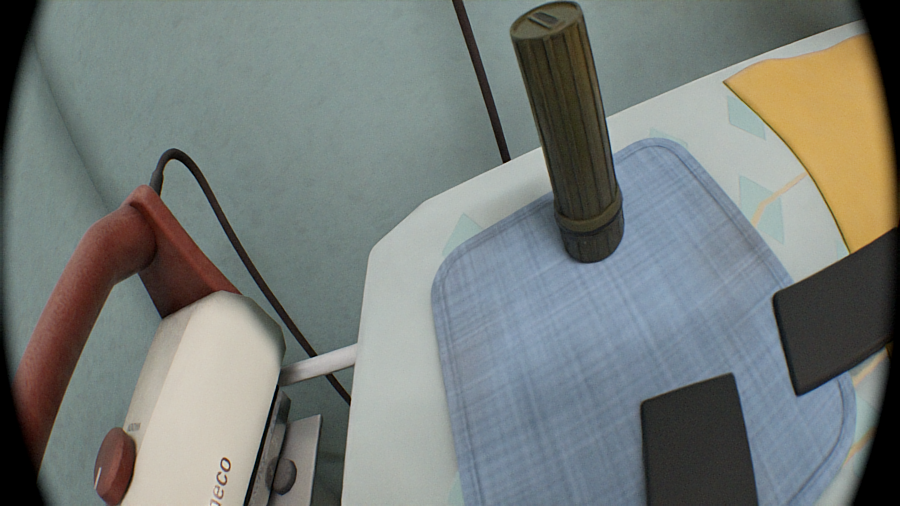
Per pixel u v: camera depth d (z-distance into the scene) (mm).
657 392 130
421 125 299
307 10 253
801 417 92
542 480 131
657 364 136
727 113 197
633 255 170
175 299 216
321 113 291
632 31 263
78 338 129
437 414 170
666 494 102
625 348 146
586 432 134
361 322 229
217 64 264
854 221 115
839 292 99
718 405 110
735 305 131
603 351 150
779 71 192
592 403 140
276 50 265
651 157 200
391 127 299
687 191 175
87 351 259
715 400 112
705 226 159
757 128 179
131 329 323
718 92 211
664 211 175
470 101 291
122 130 279
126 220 172
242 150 301
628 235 177
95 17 222
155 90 267
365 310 232
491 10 259
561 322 167
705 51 266
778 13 240
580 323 162
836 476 74
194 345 186
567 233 174
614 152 221
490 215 234
